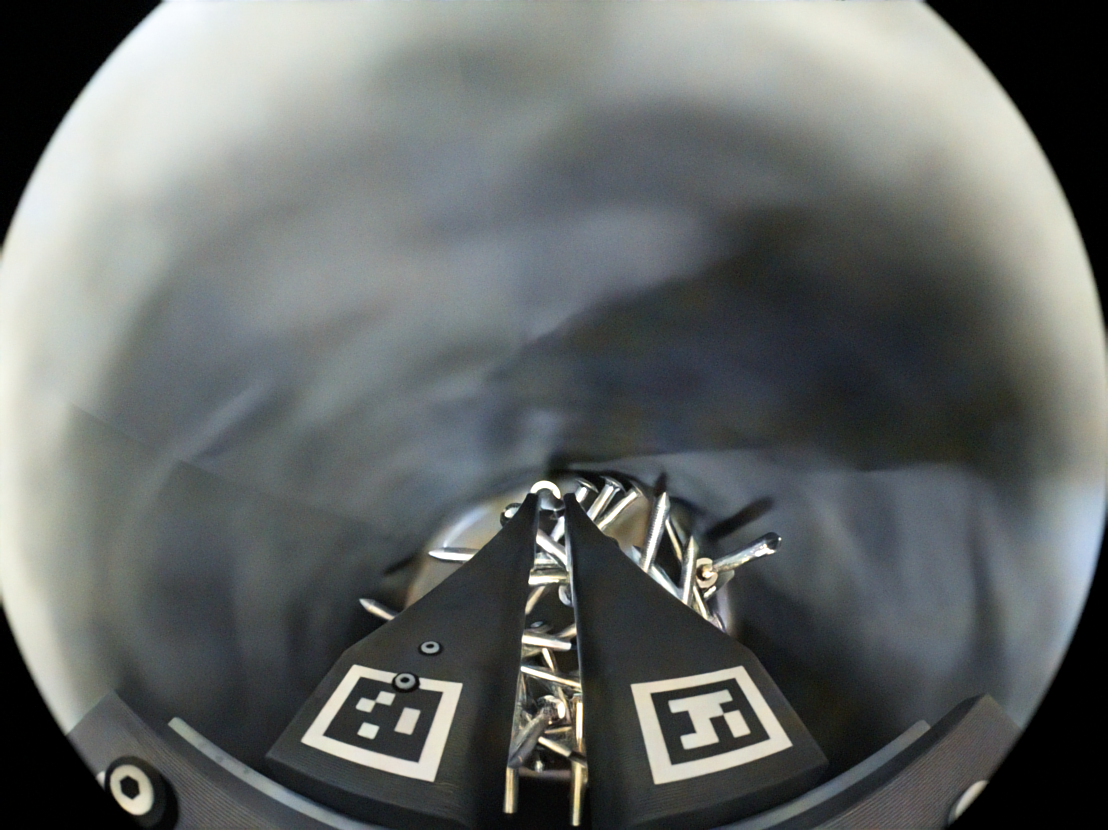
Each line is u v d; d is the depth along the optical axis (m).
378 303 0.073
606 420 0.141
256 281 0.052
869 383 0.065
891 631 0.071
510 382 0.115
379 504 0.142
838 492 0.093
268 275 0.053
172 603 0.057
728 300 0.073
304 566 0.115
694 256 0.066
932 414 0.052
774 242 0.055
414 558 0.192
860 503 0.086
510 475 0.195
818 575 0.113
